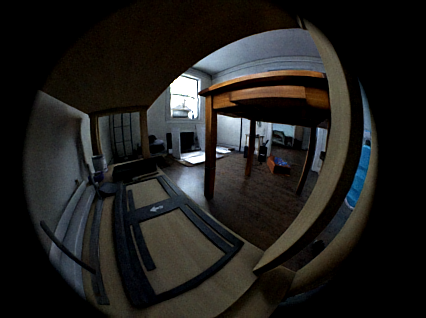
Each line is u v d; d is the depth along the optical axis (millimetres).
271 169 1226
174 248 164
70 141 264
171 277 99
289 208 530
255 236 399
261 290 59
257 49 961
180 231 210
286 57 784
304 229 51
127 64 161
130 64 167
